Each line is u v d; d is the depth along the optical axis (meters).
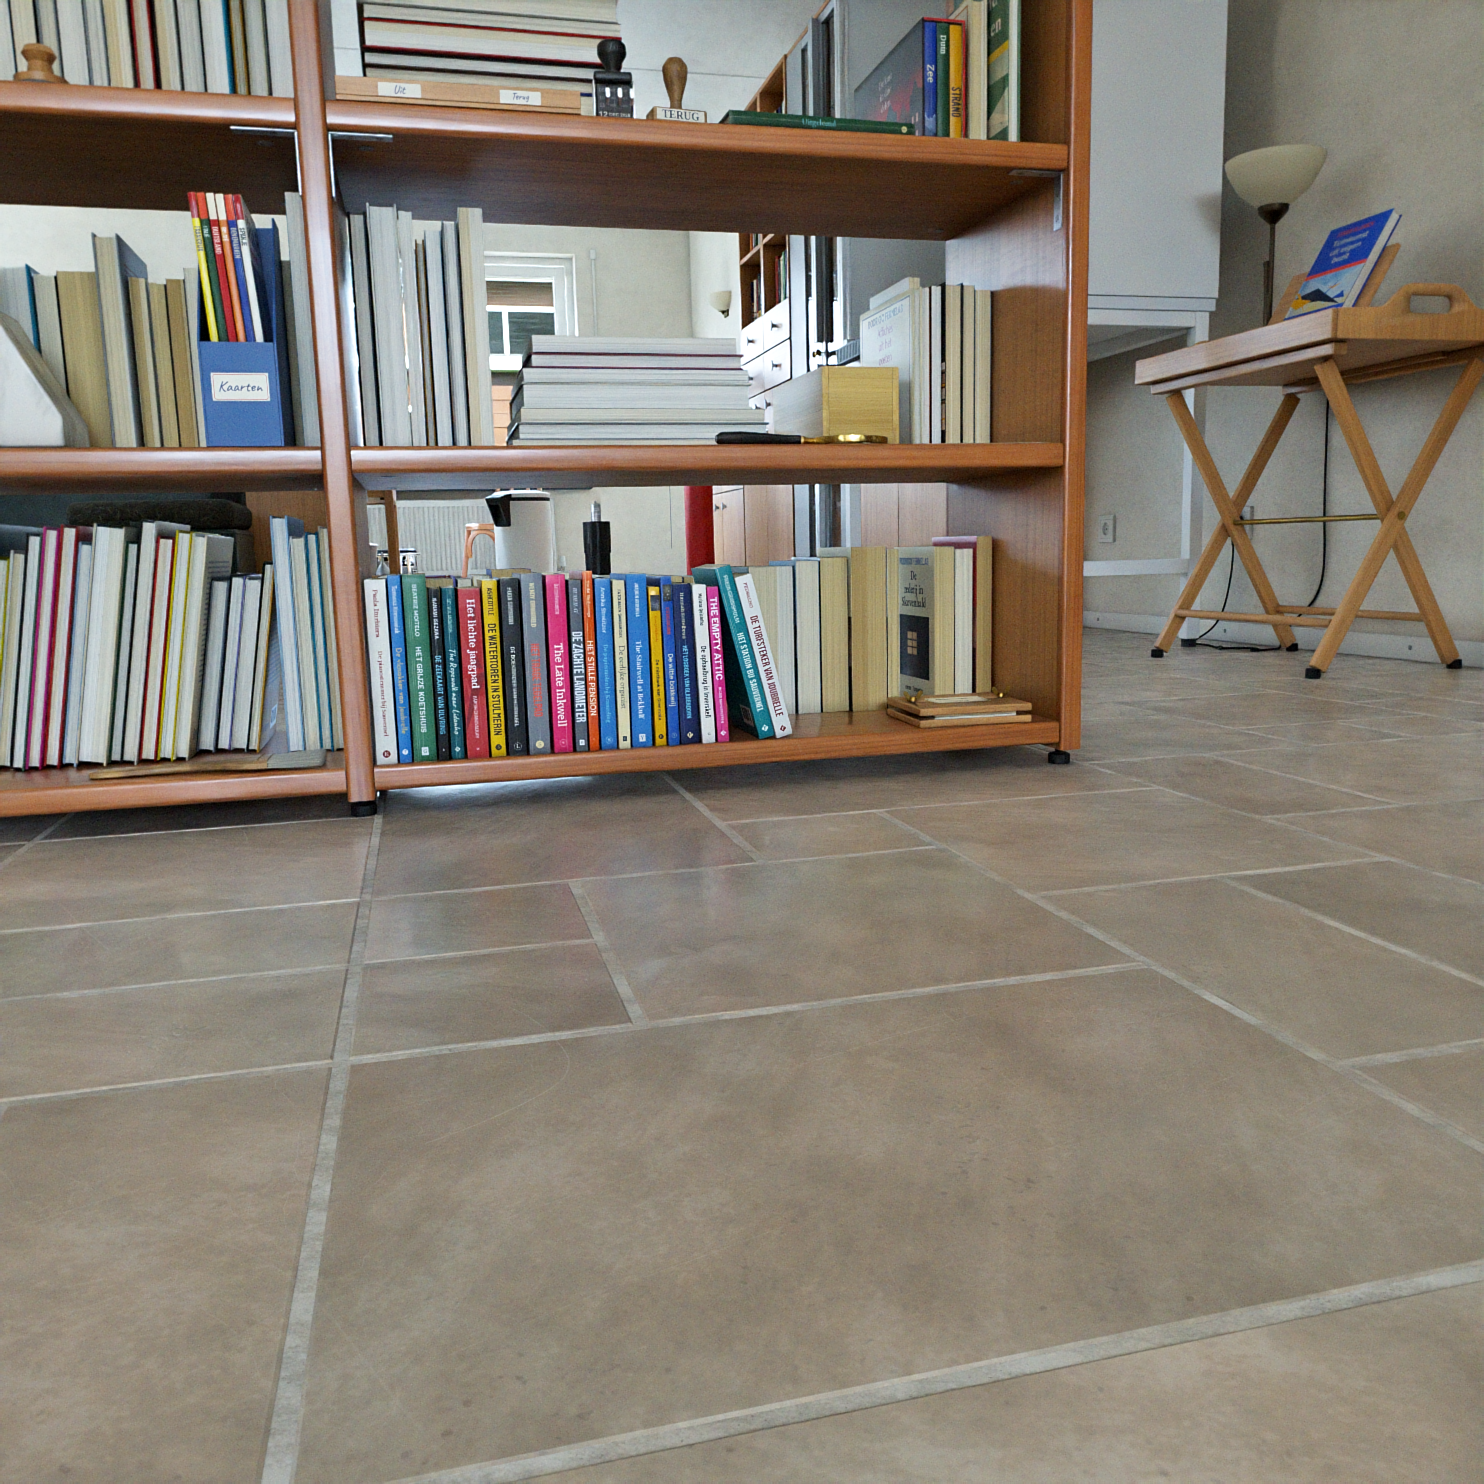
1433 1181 0.513
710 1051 0.666
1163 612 3.458
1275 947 0.810
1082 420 1.417
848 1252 0.473
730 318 7.833
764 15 5.538
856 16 3.454
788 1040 0.678
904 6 3.483
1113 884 0.968
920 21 1.406
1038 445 1.412
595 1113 0.596
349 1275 0.466
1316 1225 0.483
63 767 1.321
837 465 1.356
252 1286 0.460
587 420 1.392
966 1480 0.356
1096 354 3.363
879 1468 0.361
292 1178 0.540
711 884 0.997
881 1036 0.680
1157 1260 0.462
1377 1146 0.543
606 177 1.361
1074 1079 0.619
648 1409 0.389
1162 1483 0.353
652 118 1.279
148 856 1.143
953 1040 0.672
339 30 5.579
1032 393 1.483
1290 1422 0.376
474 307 1.352
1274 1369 0.400
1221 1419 0.378
